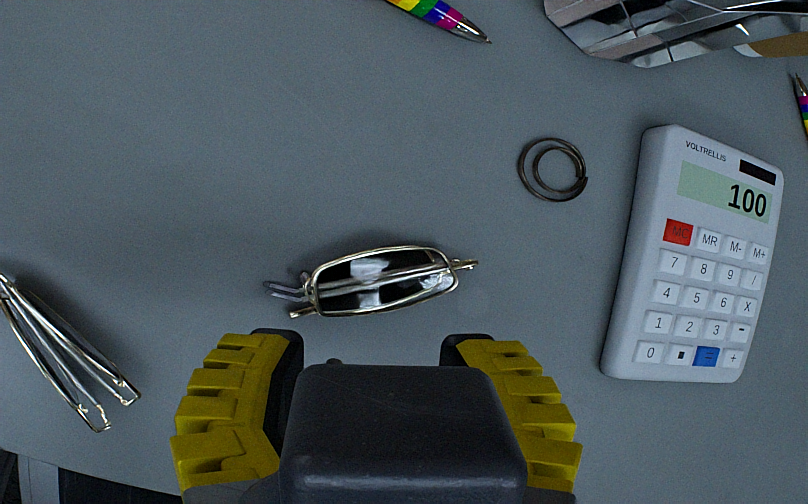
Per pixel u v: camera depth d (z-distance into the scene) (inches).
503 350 6.27
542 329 11.10
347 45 9.63
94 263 8.36
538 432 4.73
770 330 13.70
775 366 13.90
